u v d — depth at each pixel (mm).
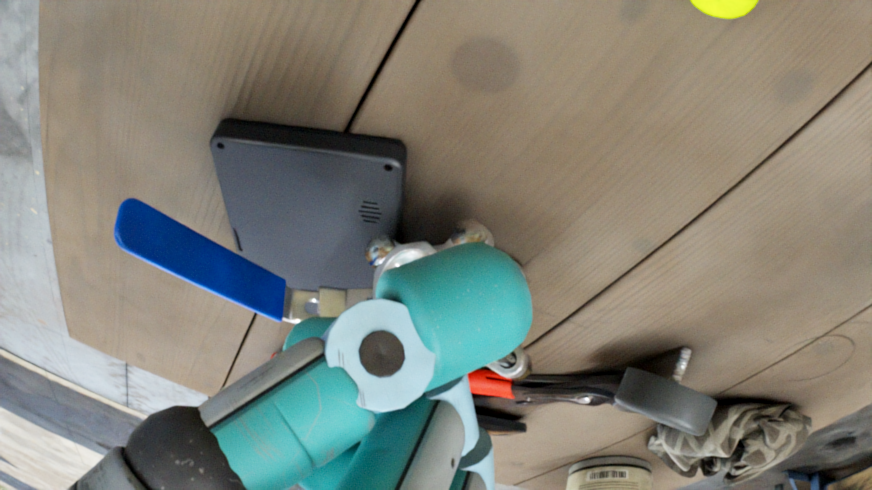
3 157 1562
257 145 240
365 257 290
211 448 93
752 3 151
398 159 240
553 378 384
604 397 374
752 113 210
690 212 257
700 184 243
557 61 208
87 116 255
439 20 201
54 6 205
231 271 238
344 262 295
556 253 291
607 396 374
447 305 112
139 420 3388
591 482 487
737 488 3088
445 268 117
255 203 269
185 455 90
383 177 246
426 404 127
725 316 315
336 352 106
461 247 124
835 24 171
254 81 231
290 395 101
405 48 212
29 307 2398
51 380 3199
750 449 382
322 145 240
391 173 244
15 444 5810
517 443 492
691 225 264
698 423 310
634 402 321
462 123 236
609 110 221
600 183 251
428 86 224
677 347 345
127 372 2756
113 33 216
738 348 340
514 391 382
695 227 263
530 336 353
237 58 223
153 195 295
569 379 382
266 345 408
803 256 268
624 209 261
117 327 431
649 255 286
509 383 380
